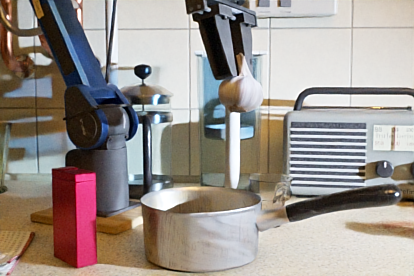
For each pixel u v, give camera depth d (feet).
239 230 2.081
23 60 3.738
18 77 3.766
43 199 3.246
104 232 2.567
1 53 3.500
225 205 2.446
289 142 3.250
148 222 2.133
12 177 3.814
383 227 2.660
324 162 3.216
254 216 2.139
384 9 3.552
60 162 3.815
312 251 2.313
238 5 2.500
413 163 3.123
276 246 2.378
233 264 2.086
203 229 2.028
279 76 3.643
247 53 2.509
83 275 2.042
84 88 2.705
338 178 3.215
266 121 3.678
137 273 2.062
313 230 2.616
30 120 3.803
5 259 2.119
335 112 3.217
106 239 2.477
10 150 3.835
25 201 3.197
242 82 2.352
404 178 3.154
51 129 3.798
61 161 3.814
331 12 3.475
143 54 3.700
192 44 3.668
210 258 2.050
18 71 3.633
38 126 3.803
